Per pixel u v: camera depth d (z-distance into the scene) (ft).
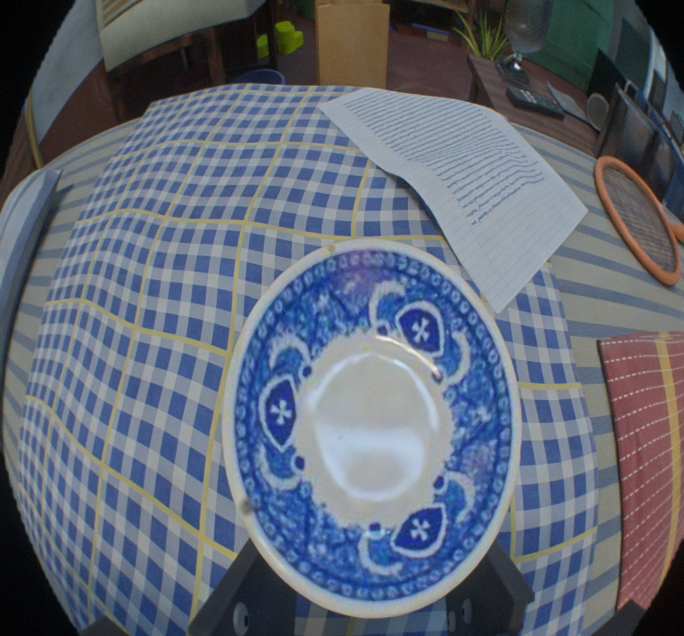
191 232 0.833
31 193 0.691
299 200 0.886
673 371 0.636
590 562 0.460
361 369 0.245
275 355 0.223
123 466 0.540
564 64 5.814
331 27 3.232
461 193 0.849
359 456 0.221
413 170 0.883
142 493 0.523
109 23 1.674
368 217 0.863
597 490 0.538
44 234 0.878
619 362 0.664
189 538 0.499
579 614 0.404
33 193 0.706
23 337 0.641
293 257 0.797
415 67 4.989
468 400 0.227
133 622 0.377
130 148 1.068
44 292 0.735
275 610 0.214
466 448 0.216
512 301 0.761
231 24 4.022
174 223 0.851
